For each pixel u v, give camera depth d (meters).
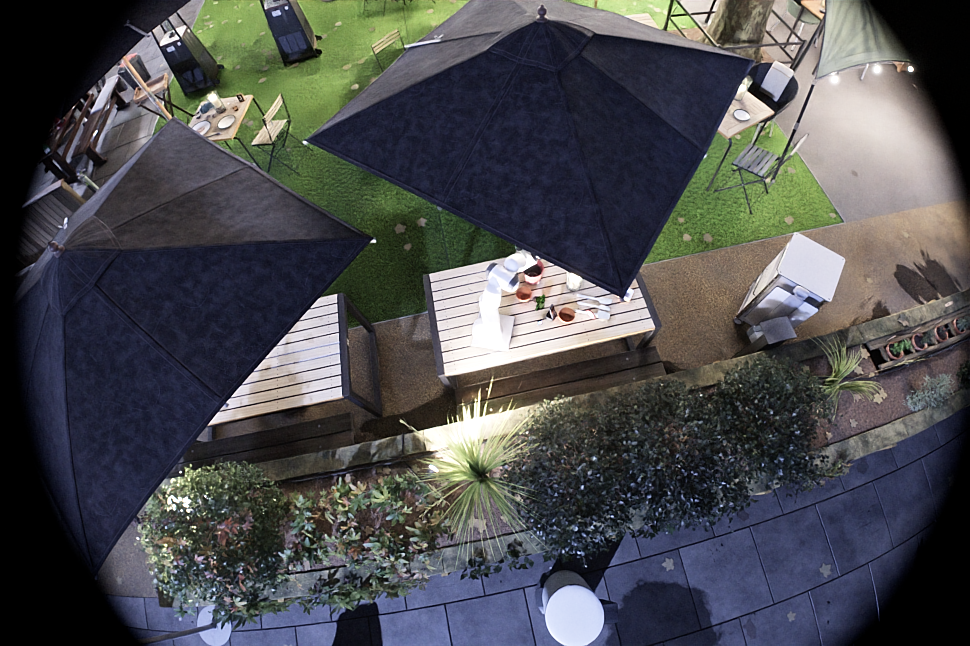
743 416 2.459
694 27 5.648
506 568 3.059
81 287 1.650
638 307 3.058
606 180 1.943
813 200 4.269
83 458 1.540
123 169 2.336
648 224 1.954
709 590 2.884
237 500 2.477
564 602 2.359
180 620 2.960
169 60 5.305
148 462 1.622
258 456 3.077
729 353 3.630
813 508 3.046
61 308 1.614
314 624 2.952
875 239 4.011
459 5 6.206
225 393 1.747
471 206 2.061
